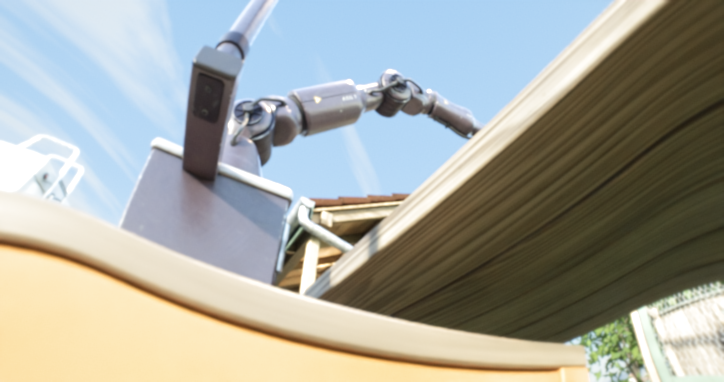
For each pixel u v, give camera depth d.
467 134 0.732
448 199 0.331
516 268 0.439
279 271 0.322
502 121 0.287
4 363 0.071
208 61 0.225
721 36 0.176
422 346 0.145
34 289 0.080
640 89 0.214
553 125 0.254
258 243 0.315
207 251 0.284
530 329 0.654
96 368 0.079
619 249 0.406
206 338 0.105
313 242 2.987
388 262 0.429
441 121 0.707
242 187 0.336
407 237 0.384
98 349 0.081
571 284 0.487
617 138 0.256
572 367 0.191
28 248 0.087
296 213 2.836
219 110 0.254
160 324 0.097
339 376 0.122
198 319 0.106
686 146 0.253
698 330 2.118
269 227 0.330
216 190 0.319
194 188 0.306
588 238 0.382
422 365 0.151
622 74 0.207
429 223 0.362
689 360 2.106
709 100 0.213
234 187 0.331
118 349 0.085
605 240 0.386
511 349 0.170
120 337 0.087
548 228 0.366
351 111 0.577
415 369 0.140
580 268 0.445
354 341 0.131
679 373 2.089
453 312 0.561
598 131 0.253
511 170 0.296
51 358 0.075
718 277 0.491
